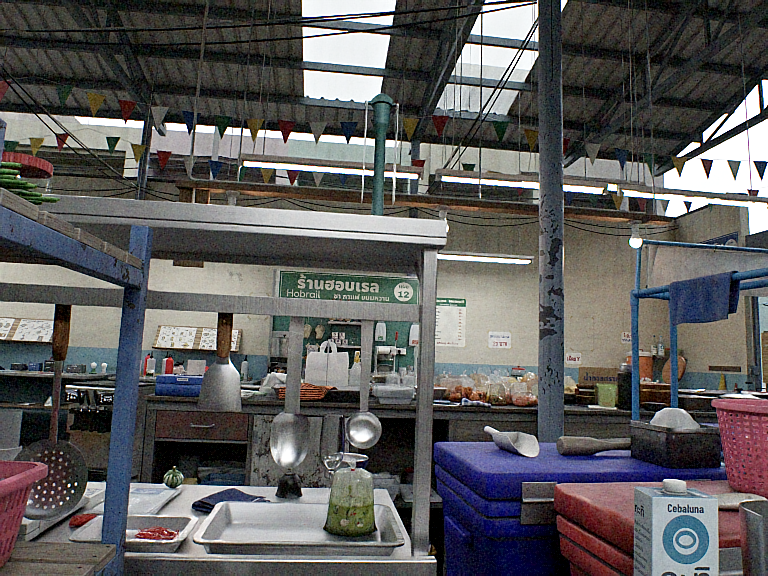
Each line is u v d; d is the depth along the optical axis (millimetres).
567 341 7024
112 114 7119
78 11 4575
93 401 4378
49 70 6392
